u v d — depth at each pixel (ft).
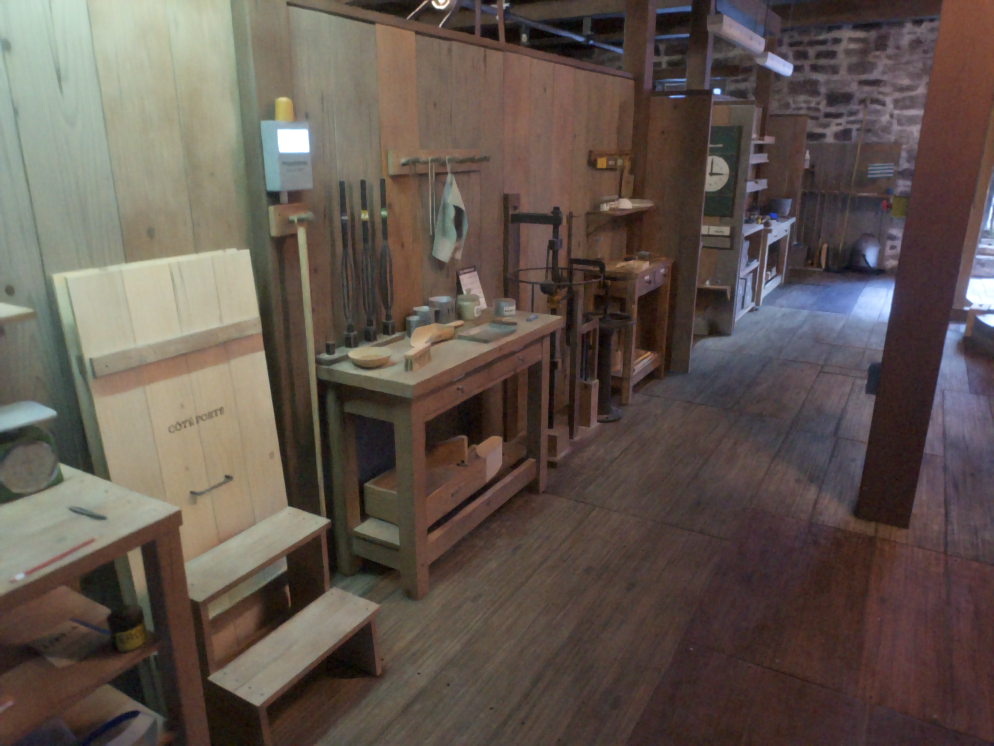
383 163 8.893
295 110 7.552
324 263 8.267
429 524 8.909
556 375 14.390
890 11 26.465
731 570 9.233
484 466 9.904
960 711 6.937
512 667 7.516
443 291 10.459
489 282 11.554
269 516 7.544
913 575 9.135
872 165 30.312
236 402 7.061
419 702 7.038
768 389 16.108
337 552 9.094
